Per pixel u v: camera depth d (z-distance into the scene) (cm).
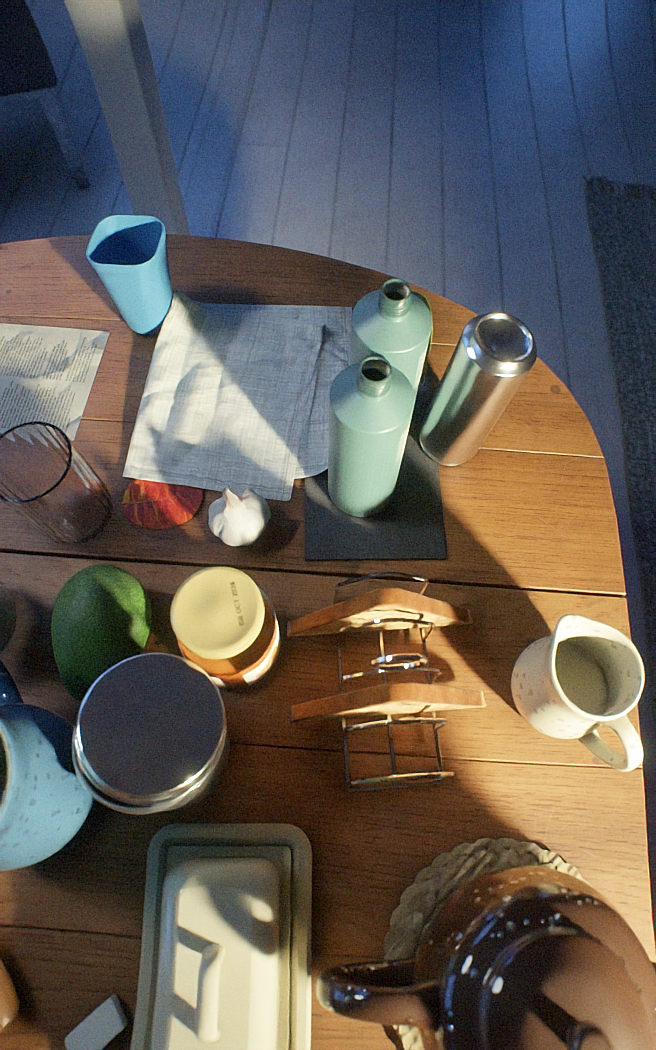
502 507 55.9
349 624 47.2
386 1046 39.8
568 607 52.4
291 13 215.0
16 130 184.1
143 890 42.9
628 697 40.4
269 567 52.7
